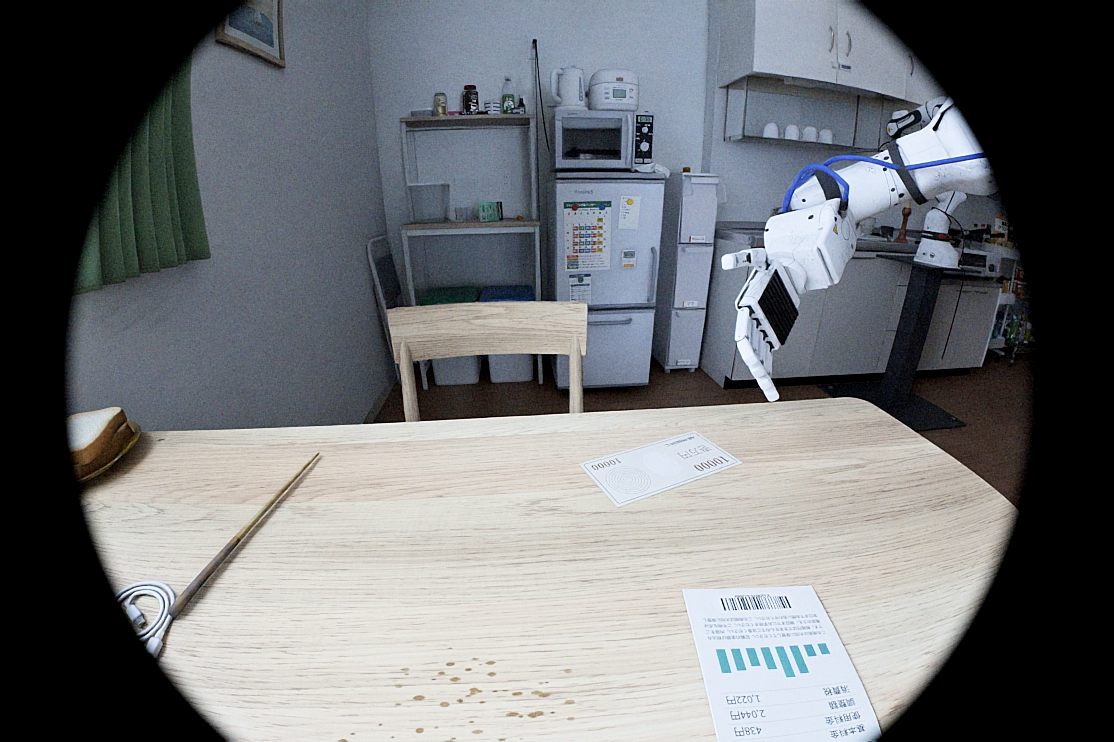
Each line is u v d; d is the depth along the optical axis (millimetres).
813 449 468
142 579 290
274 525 364
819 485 408
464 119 1960
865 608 274
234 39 850
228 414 946
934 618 255
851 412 547
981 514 345
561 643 266
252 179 1048
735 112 2124
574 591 305
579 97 1774
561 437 503
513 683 241
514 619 283
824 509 375
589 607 292
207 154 855
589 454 469
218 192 907
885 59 1715
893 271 1993
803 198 548
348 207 1756
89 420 444
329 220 1562
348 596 298
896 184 489
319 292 1473
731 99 2096
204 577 294
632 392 2230
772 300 481
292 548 339
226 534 349
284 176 1218
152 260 635
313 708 220
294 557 330
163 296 743
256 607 282
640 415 551
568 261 1902
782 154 2227
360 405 1836
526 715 223
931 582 285
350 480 429
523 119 2013
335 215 1619
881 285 2019
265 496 401
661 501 395
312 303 1417
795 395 2168
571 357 888
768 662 244
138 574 294
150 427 700
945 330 2162
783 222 538
